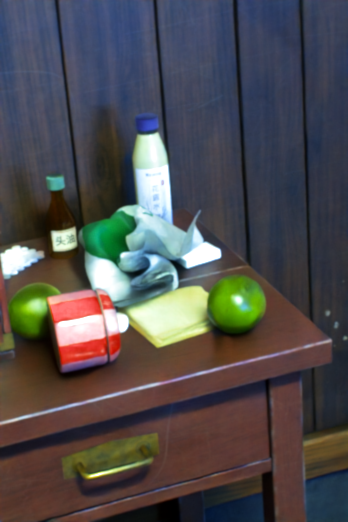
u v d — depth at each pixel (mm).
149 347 1490
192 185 1929
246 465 1534
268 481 1573
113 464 1462
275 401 1507
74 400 1388
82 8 1763
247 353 1456
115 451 1457
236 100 1901
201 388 1432
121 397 1398
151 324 1528
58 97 1800
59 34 1775
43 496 1446
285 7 1872
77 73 1796
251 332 1505
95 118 1832
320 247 2055
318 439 2180
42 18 1749
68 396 1397
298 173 1988
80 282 1679
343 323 2130
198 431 1489
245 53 1877
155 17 1813
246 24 1860
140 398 1408
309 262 2063
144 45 1816
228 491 2149
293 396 1514
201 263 1699
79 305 1407
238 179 1953
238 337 1495
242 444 1519
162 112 1868
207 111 1891
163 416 1463
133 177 1889
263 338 1488
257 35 1873
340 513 2290
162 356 1466
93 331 1400
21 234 1860
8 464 1413
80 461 1444
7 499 1430
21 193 1836
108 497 1479
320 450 2187
